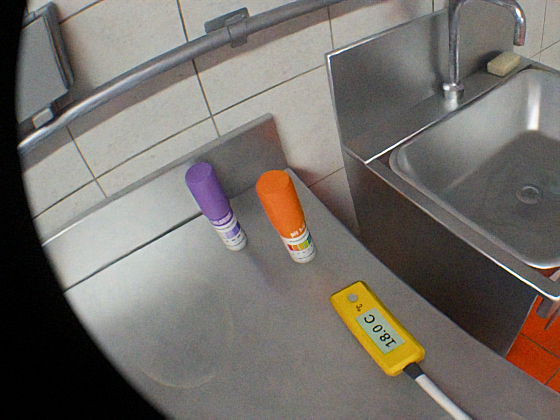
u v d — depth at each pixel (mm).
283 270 388
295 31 486
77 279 289
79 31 260
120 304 291
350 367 293
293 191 351
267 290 362
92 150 311
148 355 247
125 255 359
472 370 293
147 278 339
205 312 321
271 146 504
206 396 230
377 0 565
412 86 676
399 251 640
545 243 588
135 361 232
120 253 352
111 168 339
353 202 698
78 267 291
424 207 503
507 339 504
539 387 270
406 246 606
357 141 618
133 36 320
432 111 687
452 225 476
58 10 228
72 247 283
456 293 552
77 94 279
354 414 248
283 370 280
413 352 294
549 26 998
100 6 273
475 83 764
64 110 241
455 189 701
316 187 625
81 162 300
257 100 483
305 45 507
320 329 328
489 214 648
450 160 694
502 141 796
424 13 648
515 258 429
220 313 325
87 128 300
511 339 495
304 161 585
